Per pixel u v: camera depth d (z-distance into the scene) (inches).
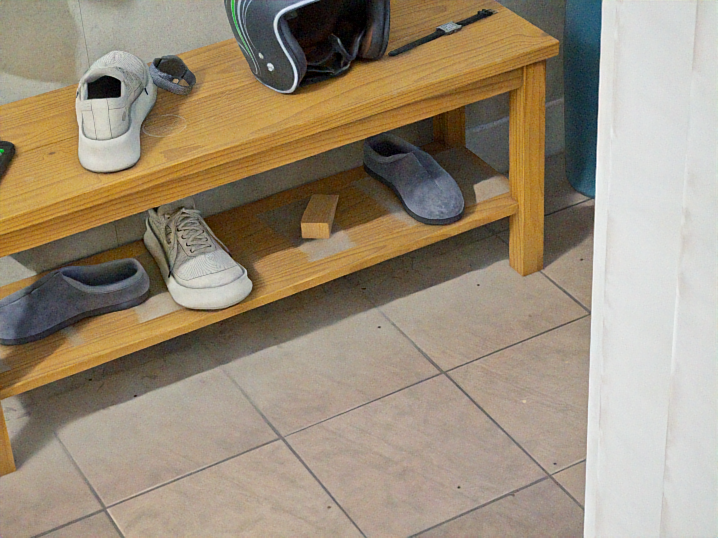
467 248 119.36
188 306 104.04
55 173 95.53
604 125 8.55
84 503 98.74
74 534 96.60
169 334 103.07
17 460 102.37
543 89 108.37
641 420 8.55
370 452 101.24
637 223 7.98
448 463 100.02
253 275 107.44
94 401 106.80
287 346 110.65
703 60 6.33
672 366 7.24
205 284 103.10
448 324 111.88
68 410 106.25
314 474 99.94
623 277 8.26
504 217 122.64
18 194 93.78
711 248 6.68
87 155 95.11
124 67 98.25
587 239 119.61
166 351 110.99
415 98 102.49
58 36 103.54
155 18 106.41
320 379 107.58
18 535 96.73
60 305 102.72
